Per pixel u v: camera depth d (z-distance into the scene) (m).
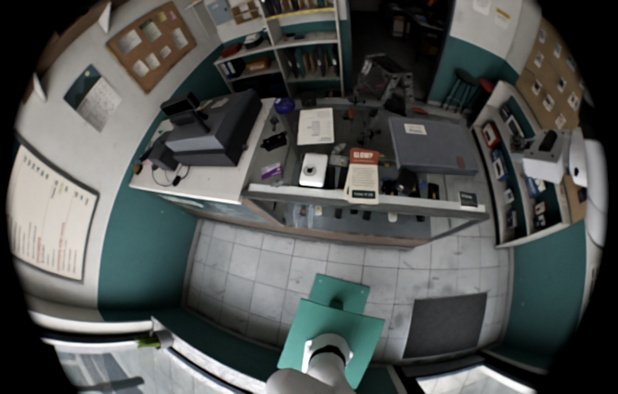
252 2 1.027
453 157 0.525
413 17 1.701
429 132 0.583
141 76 0.778
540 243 0.585
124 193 0.870
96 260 0.595
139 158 0.724
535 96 0.505
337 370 0.316
